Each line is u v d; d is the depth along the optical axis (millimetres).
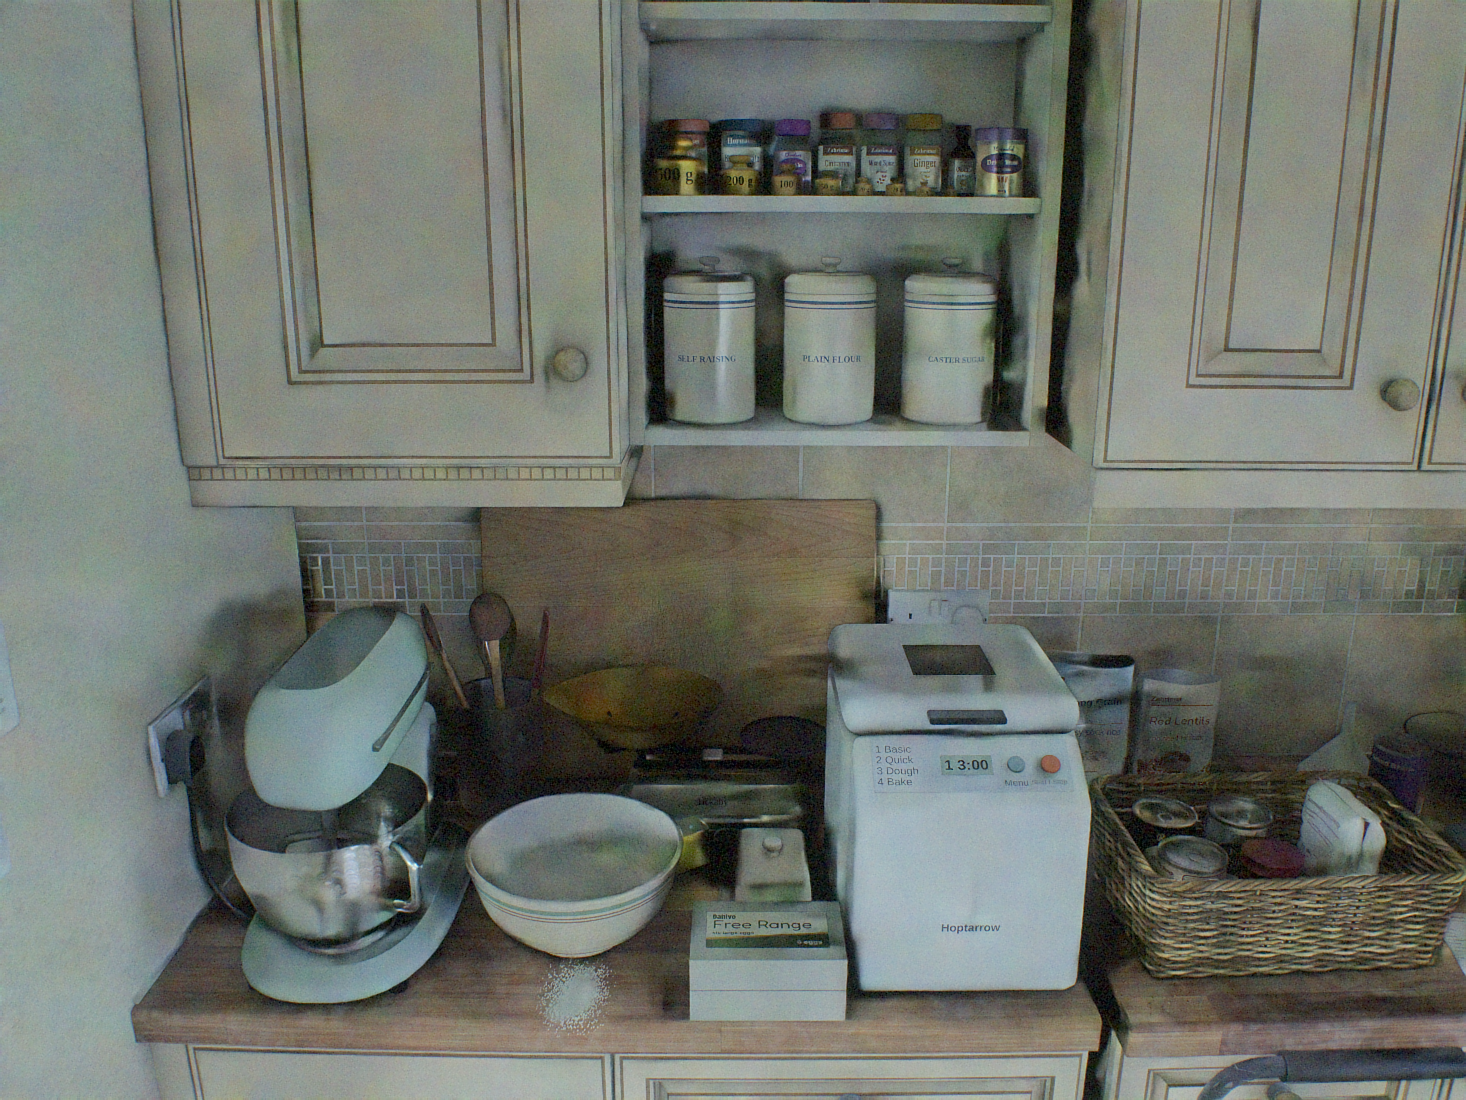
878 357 1558
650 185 1483
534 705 1546
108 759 1137
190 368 1262
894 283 1531
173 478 1277
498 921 1223
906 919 1164
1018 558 1655
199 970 1231
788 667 1644
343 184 1208
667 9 1281
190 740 1246
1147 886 1205
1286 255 1216
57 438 1049
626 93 1295
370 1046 1171
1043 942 1169
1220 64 1166
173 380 1265
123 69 1151
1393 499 1293
